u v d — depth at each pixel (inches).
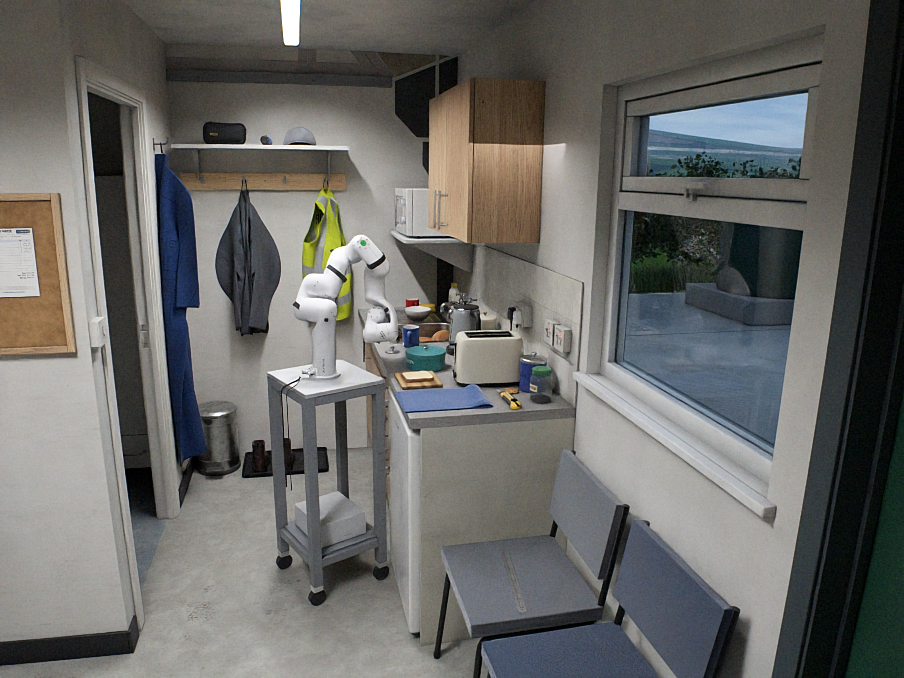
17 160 76.07
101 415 86.34
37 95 74.99
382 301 106.37
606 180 84.16
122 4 102.15
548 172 100.29
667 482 70.32
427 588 94.77
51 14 73.38
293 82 143.88
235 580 111.68
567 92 91.95
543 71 100.40
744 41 54.97
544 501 95.82
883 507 47.50
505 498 94.23
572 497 84.95
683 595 61.37
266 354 157.95
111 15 95.76
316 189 151.10
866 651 49.09
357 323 161.27
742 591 58.20
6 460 83.54
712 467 60.78
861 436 46.26
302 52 144.21
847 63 44.46
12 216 76.73
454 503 92.55
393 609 105.17
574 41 88.81
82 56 82.13
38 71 74.44
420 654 95.06
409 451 90.31
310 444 98.79
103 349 87.71
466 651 95.84
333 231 151.11
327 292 103.76
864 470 47.09
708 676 57.39
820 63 49.79
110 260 133.55
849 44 44.16
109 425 89.75
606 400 80.97
